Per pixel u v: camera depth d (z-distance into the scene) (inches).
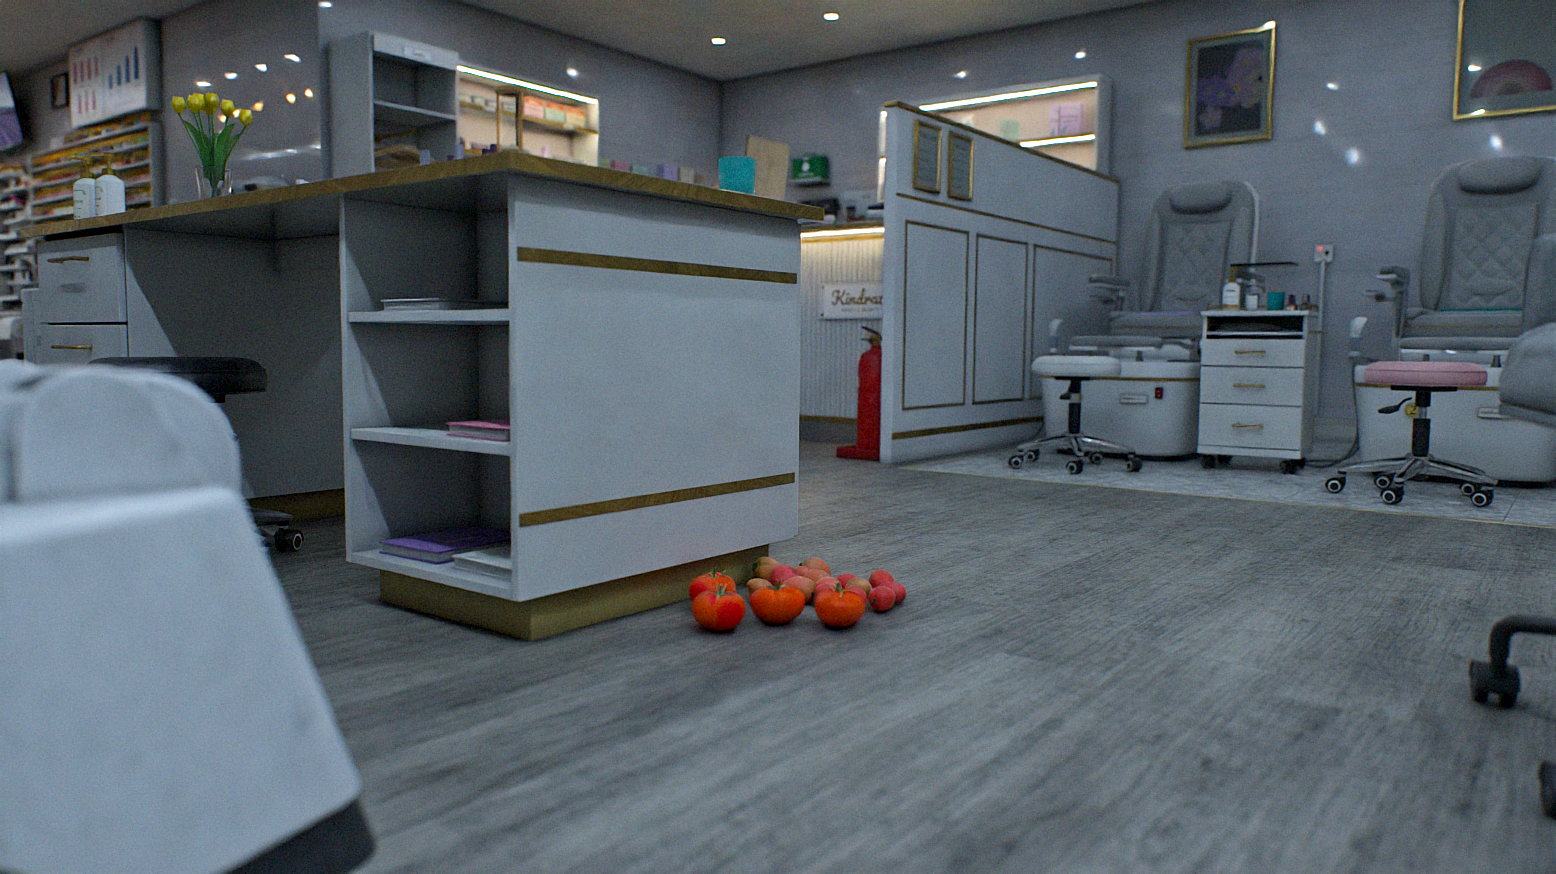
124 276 99.45
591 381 71.06
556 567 69.51
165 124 264.87
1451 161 209.90
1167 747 52.27
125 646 28.56
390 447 80.77
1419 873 39.93
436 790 46.49
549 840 41.93
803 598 74.45
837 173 297.35
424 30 240.36
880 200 280.18
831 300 211.11
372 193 74.28
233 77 243.16
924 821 43.91
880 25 263.04
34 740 25.98
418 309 74.36
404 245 80.80
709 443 80.90
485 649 67.80
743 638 70.87
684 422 78.55
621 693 59.55
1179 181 241.52
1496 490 149.22
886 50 285.35
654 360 75.70
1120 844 42.04
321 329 114.94
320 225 95.48
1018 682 62.15
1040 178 215.08
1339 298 223.16
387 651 67.16
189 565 30.81
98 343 102.41
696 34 272.18
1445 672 64.84
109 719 27.79
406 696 58.71
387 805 44.94
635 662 65.34
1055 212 221.82
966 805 45.47
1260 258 232.06
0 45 288.52
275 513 95.96
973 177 192.41
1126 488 146.96
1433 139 211.53
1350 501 137.13
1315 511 128.44
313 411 114.71
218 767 30.45
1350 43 219.39
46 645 26.66
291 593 82.24
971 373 195.87
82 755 26.98
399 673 62.75
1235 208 217.53
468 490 86.61
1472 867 40.43
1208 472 167.53
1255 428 166.35
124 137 274.25
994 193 199.33
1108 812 44.91
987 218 197.62
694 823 43.53
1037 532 112.20
